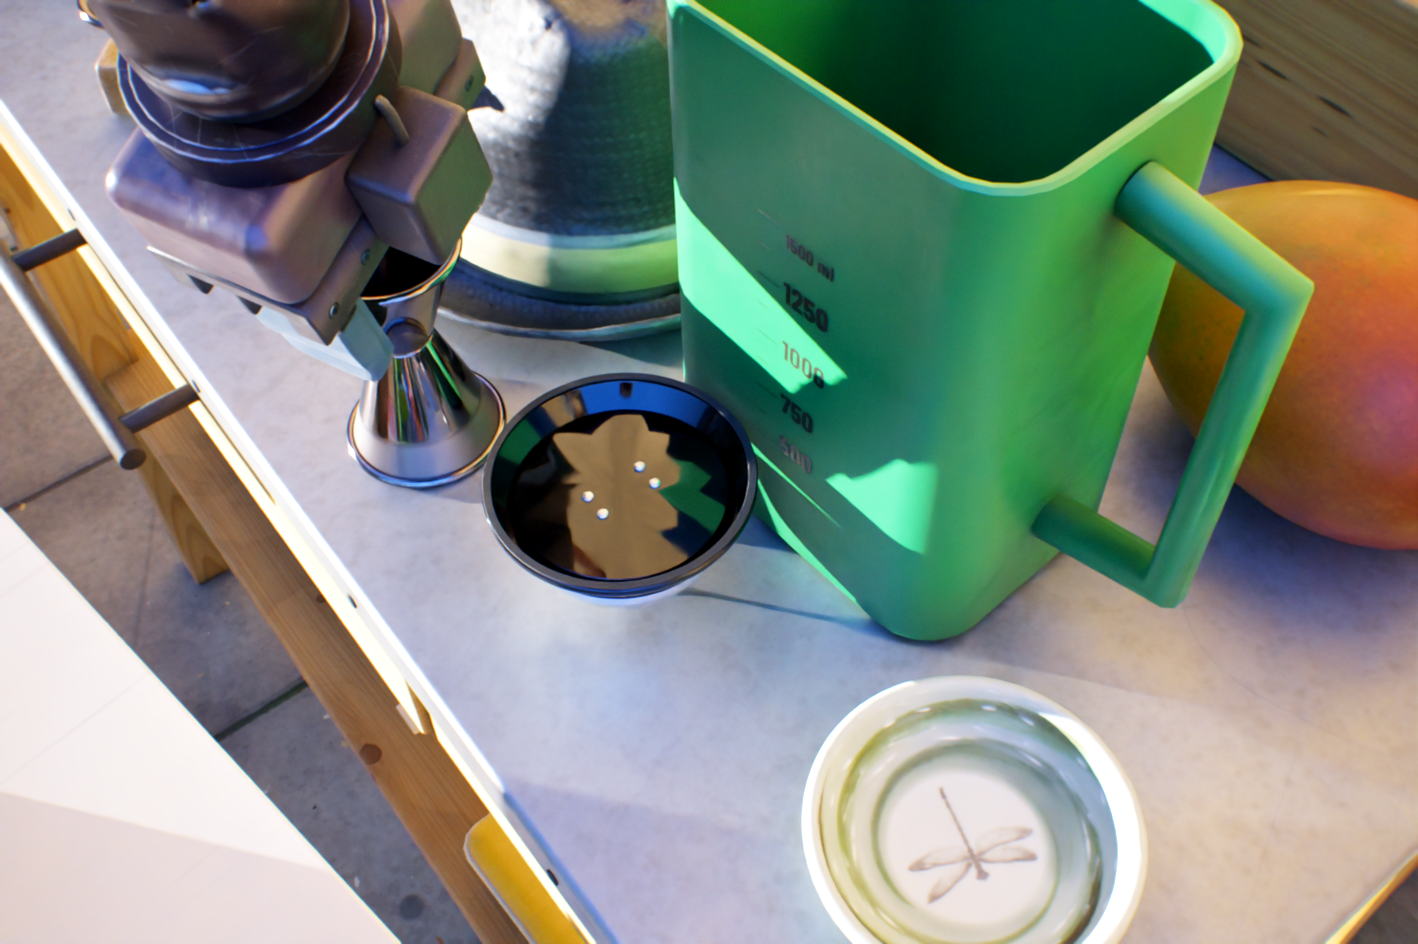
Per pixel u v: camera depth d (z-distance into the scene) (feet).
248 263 1.191
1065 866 1.352
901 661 1.527
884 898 1.333
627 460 1.499
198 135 1.159
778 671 1.521
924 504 1.347
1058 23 1.321
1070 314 1.209
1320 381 1.416
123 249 1.937
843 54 1.490
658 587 1.374
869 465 1.370
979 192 1.054
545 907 2.960
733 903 1.366
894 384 1.261
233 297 1.878
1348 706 1.487
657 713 1.492
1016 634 1.546
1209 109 1.157
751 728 1.480
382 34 1.181
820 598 1.577
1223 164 2.015
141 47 1.093
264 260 1.185
